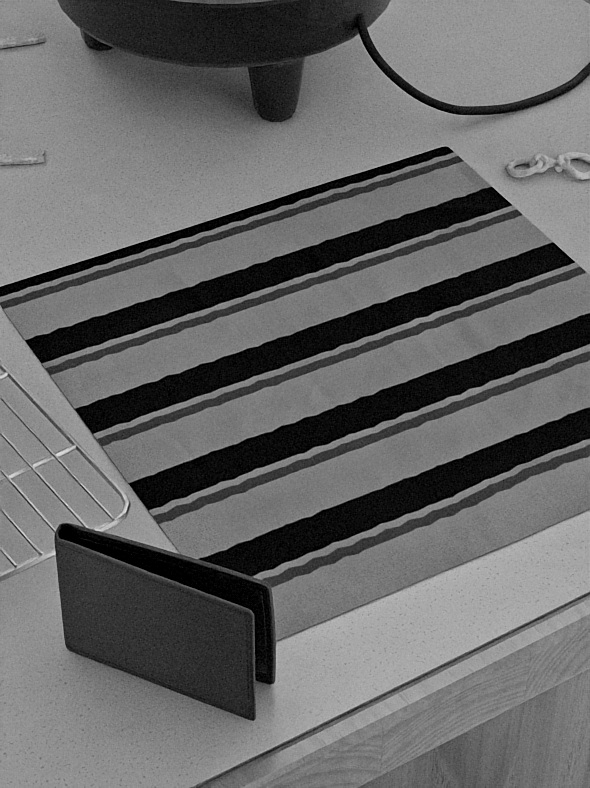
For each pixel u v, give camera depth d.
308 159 1.215
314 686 0.893
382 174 1.202
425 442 1.018
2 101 1.262
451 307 1.103
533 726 1.491
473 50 1.317
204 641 0.854
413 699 0.887
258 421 1.028
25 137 1.230
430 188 1.192
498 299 1.110
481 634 0.918
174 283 1.117
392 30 1.336
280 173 1.203
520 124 1.249
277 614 0.925
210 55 1.185
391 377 1.057
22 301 1.102
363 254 1.140
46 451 1.010
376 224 1.162
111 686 0.891
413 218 1.168
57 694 0.887
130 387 1.048
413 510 0.979
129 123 1.244
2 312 1.096
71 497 0.985
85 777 0.852
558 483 0.993
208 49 1.182
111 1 1.184
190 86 1.278
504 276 1.126
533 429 1.026
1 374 1.030
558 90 1.271
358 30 1.214
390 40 1.325
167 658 0.874
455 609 0.930
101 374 1.055
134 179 1.197
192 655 0.864
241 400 1.041
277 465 1.003
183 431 1.022
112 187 1.190
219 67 1.192
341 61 1.304
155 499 0.983
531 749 1.511
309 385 1.051
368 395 1.045
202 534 0.964
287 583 0.940
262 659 0.880
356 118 1.252
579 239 1.156
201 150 1.221
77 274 1.122
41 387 1.048
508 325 1.092
